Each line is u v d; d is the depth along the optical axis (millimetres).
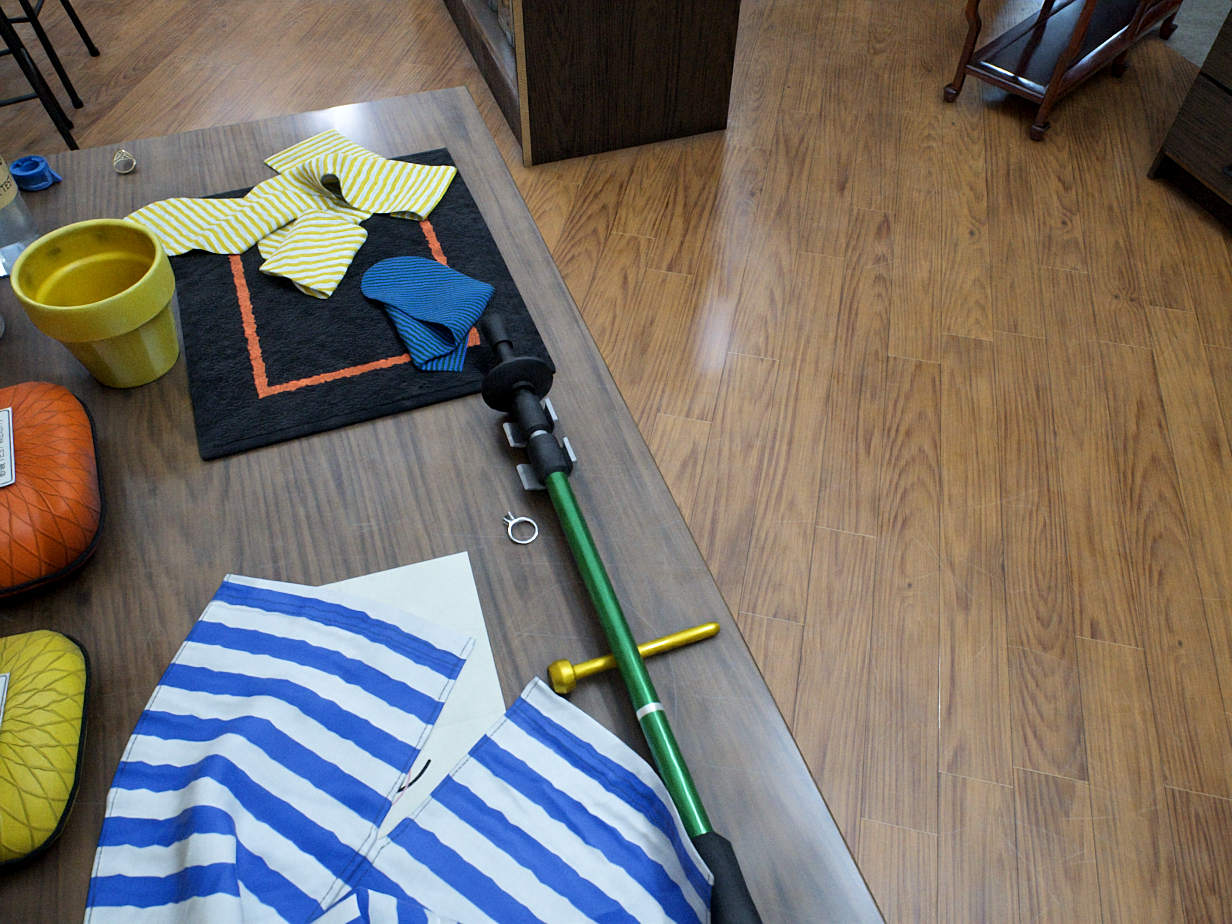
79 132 2290
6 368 746
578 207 2126
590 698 574
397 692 572
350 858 510
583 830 522
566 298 808
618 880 506
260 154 940
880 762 1316
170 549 639
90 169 919
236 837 509
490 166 932
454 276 815
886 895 1204
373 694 571
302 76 2473
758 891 505
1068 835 1255
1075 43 2129
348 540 646
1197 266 2024
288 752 545
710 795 538
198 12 2690
